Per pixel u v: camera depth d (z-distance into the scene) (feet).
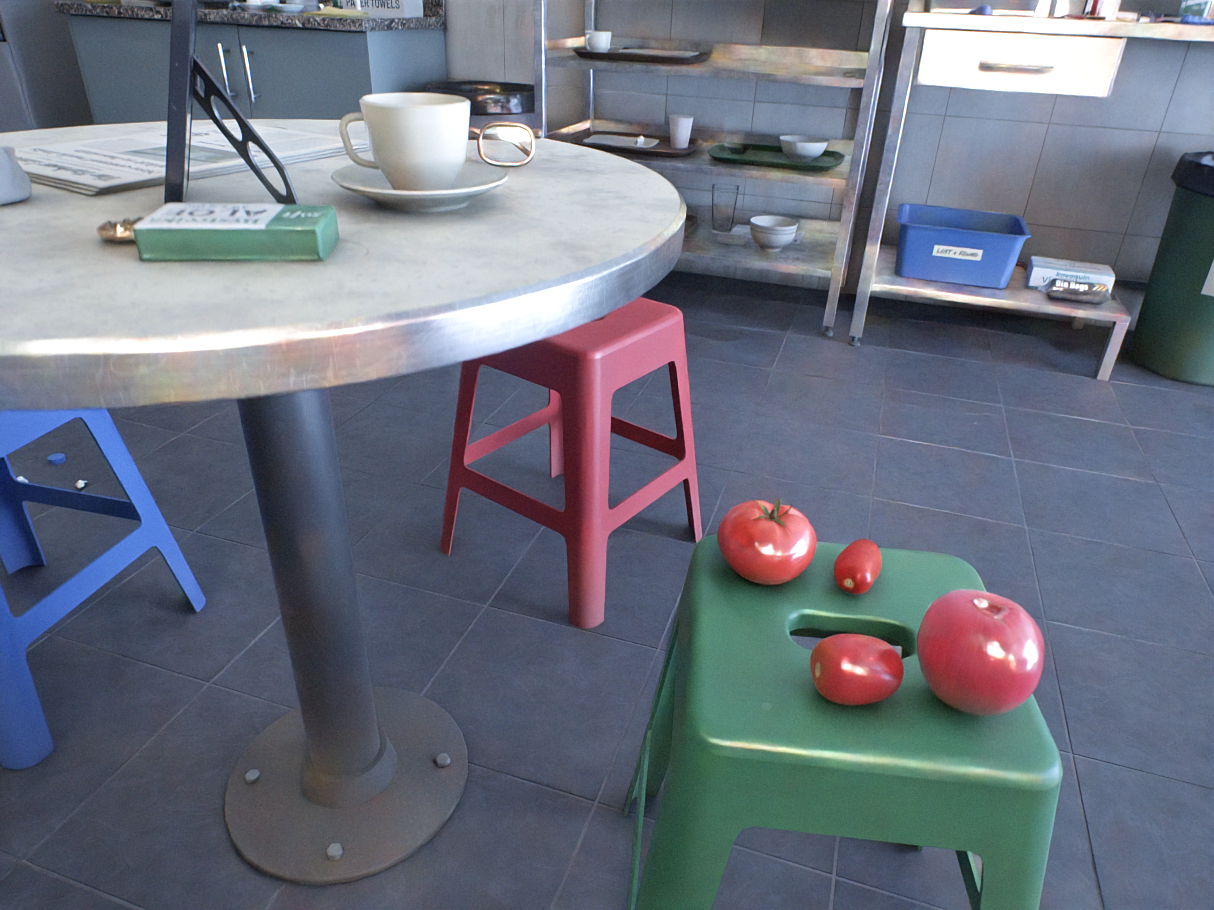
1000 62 6.499
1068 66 6.491
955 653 1.821
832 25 8.371
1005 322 8.861
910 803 1.864
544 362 3.991
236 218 1.649
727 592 2.322
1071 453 6.286
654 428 6.390
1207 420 6.892
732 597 2.304
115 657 4.042
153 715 3.735
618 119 9.462
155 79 9.265
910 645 2.212
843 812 1.894
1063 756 3.724
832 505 5.509
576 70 9.359
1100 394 7.281
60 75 10.766
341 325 1.371
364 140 2.948
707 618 2.219
